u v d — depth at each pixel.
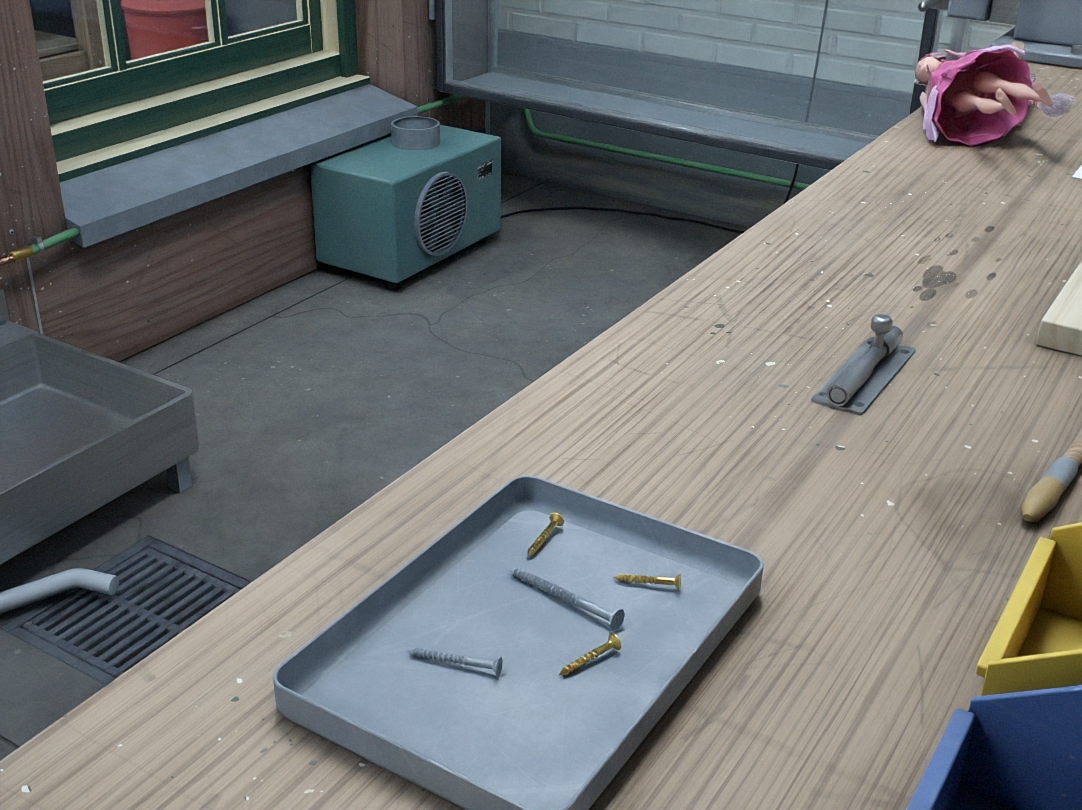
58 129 2.671
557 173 3.825
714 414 0.699
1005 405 0.715
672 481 0.636
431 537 0.588
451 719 0.476
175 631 1.927
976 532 0.600
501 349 2.820
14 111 2.338
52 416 2.343
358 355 2.779
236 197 2.891
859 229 0.964
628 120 3.089
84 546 2.118
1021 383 0.740
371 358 2.767
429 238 3.116
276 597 0.545
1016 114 1.161
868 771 0.460
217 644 0.516
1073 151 1.158
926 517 0.611
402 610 0.534
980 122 1.195
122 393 2.320
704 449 0.664
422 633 0.521
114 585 1.987
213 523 2.187
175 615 1.979
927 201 1.026
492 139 3.256
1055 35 1.486
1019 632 0.490
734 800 0.447
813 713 0.487
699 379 0.736
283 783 0.450
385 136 3.259
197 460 2.371
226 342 2.824
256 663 0.507
